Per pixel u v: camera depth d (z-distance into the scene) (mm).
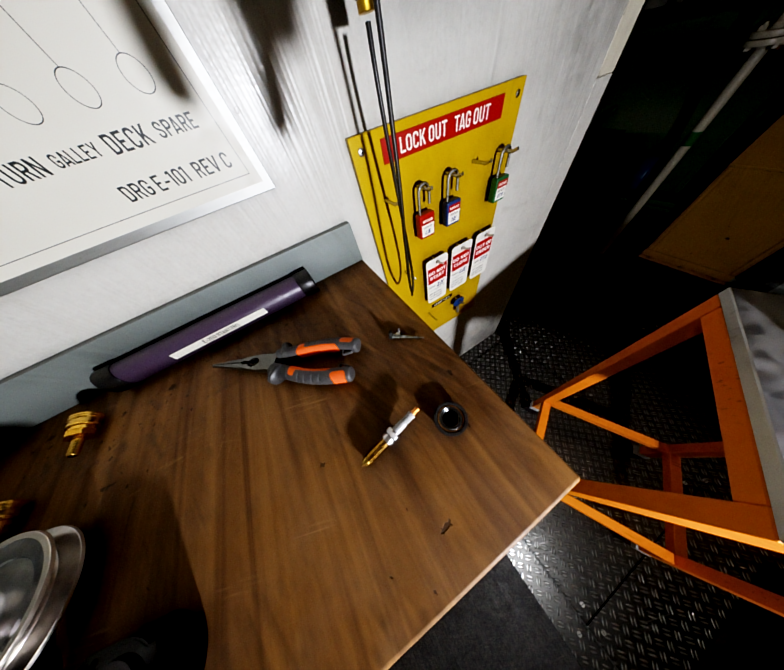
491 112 317
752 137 1086
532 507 143
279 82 198
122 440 235
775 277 955
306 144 238
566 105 398
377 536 148
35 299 207
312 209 287
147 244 224
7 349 219
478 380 204
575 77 367
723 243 1113
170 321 275
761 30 703
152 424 241
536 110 370
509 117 341
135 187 190
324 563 145
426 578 132
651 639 564
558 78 351
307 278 306
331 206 297
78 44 137
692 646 546
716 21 900
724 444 227
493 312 990
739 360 246
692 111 1032
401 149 285
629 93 1185
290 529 159
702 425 818
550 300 1318
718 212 1075
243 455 200
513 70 304
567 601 631
